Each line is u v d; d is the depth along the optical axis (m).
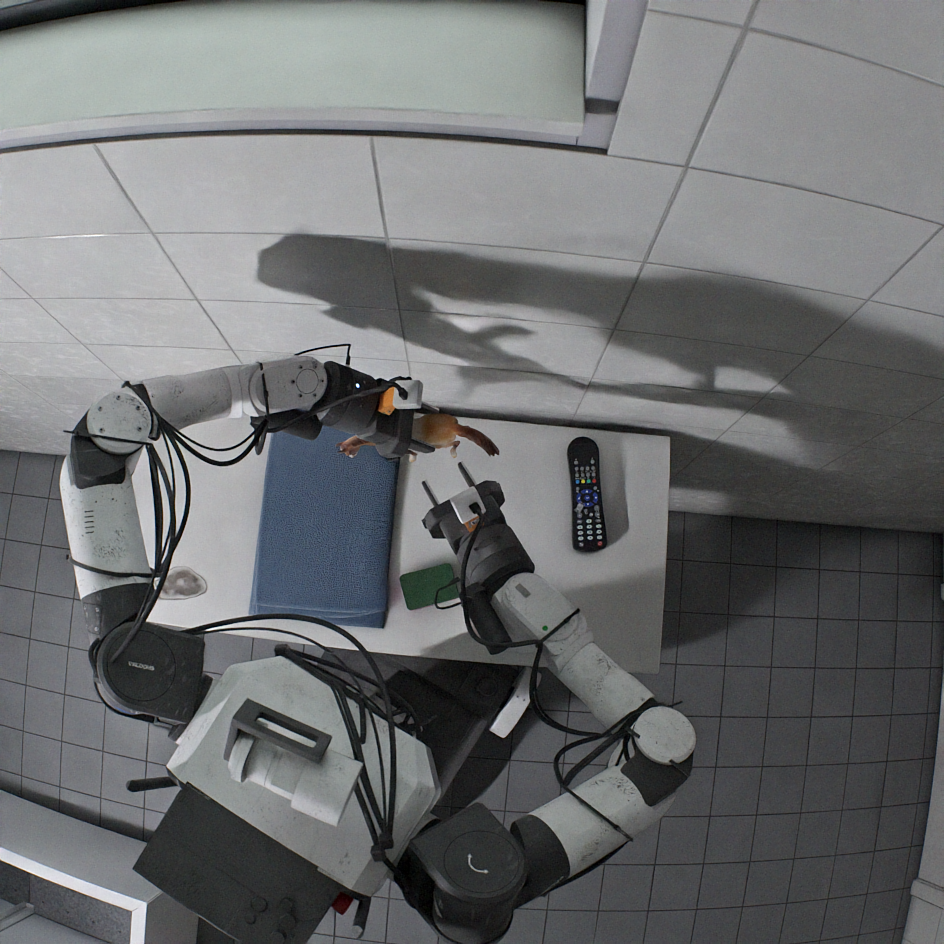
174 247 0.922
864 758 2.071
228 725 0.756
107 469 0.812
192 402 0.920
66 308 1.122
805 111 0.568
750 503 2.051
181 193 0.795
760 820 2.035
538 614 0.980
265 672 0.793
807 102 0.556
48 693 2.096
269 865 0.711
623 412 1.422
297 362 0.977
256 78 0.623
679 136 0.638
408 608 1.371
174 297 1.075
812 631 2.160
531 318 1.067
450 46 0.631
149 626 0.774
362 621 1.386
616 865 2.011
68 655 2.124
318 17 0.641
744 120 0.599
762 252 0.814
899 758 2.068
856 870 1.989
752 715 2.107
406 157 0.719
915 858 1.989
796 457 1.582
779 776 2.064
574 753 2.086
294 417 1.033
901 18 0.430
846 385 1.157
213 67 0.628
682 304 0.971
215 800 0.729
